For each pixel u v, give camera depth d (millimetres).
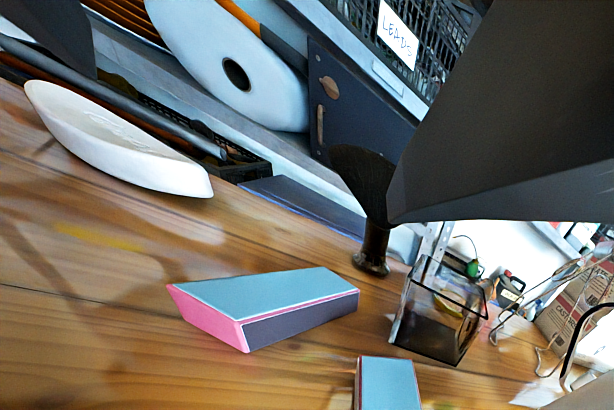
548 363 384
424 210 55
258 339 120
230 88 430
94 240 117
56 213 115
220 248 159
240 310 110
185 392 96
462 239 1094
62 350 84
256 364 119
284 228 220
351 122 494
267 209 226
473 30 447
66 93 141
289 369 127
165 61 420
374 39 447
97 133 139
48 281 95
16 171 118
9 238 98
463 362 235
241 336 111
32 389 75
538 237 1189
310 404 121
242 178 592
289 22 555
